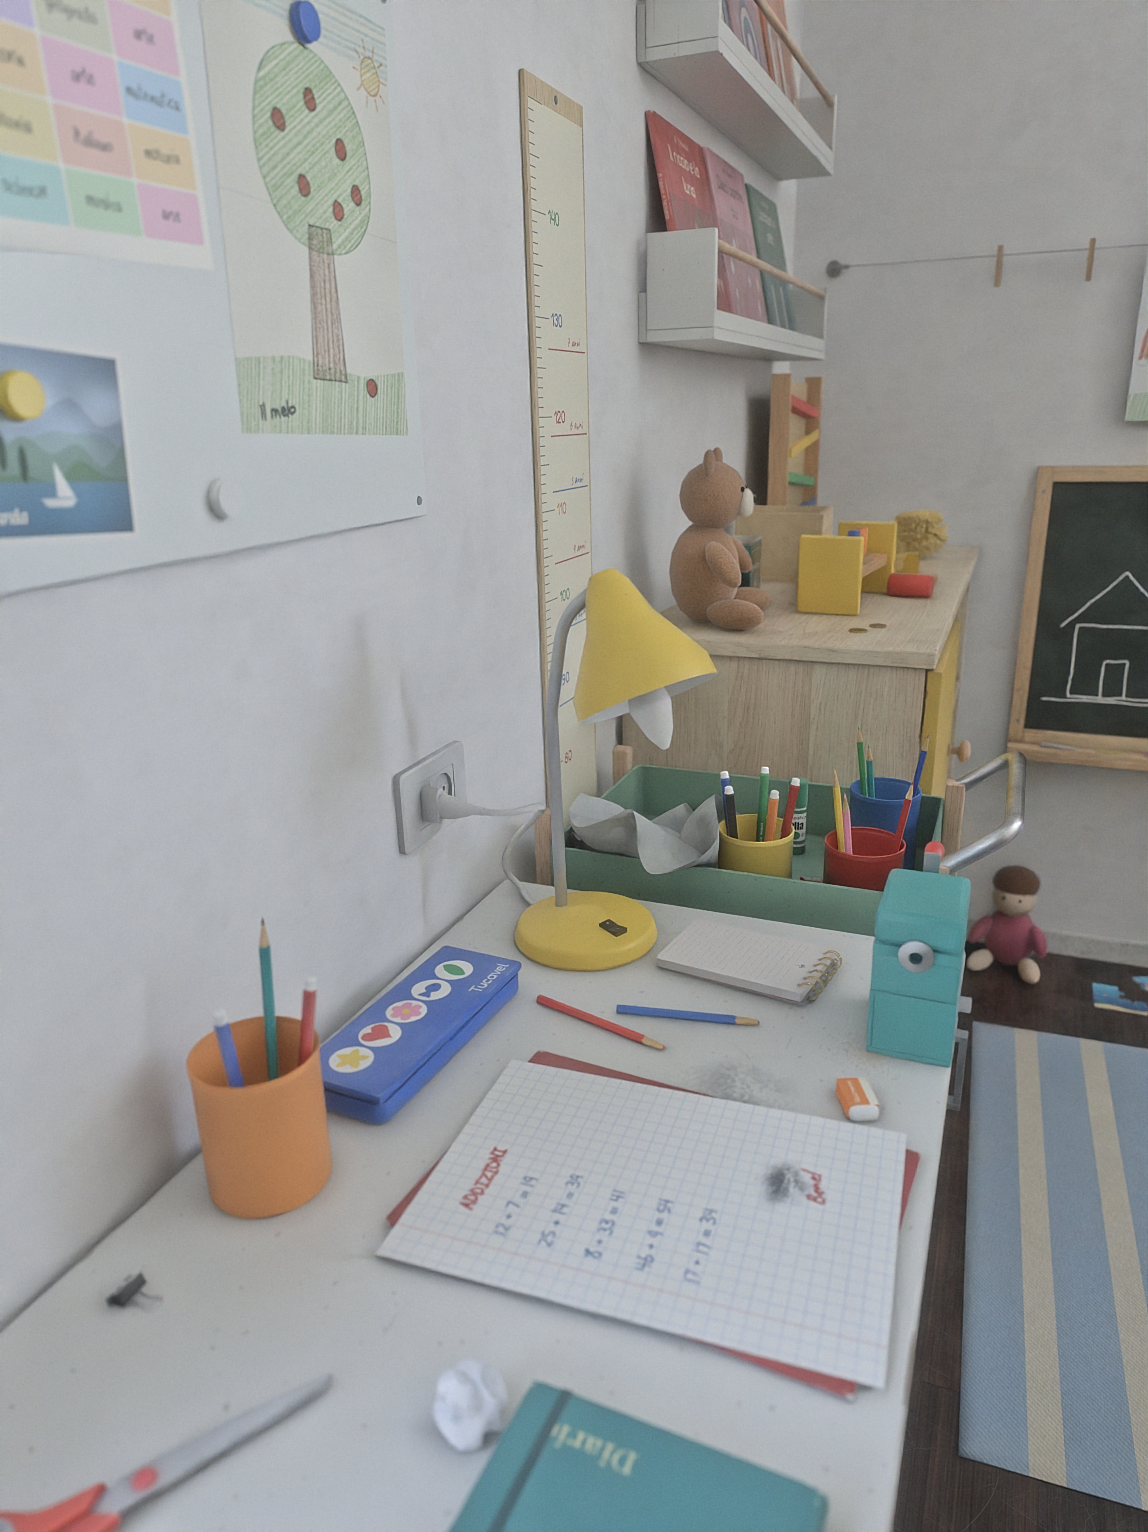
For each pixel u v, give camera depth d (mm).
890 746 1325
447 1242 640
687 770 1395
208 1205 683
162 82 612
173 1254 644
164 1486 497
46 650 589
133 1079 685
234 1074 636
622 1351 570
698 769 1436
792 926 1031
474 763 1085
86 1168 655
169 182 624
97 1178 665
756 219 1801
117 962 662
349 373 806
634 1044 845
